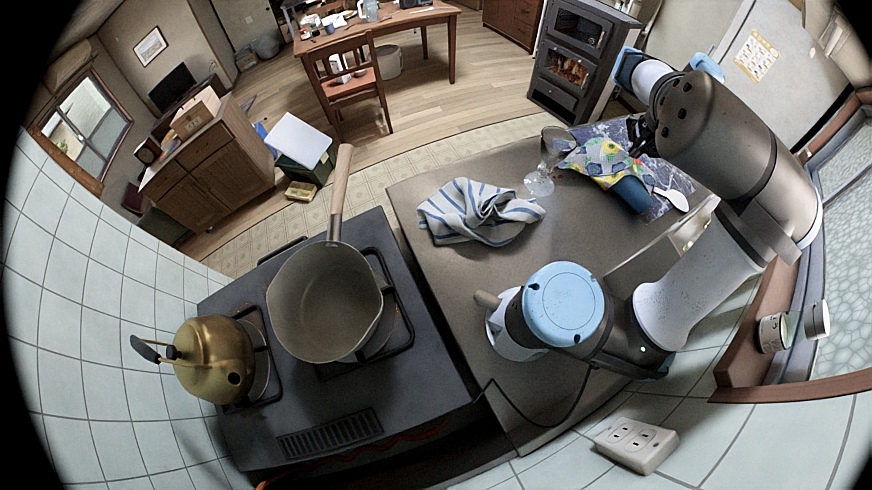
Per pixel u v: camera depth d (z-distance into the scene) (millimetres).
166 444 172
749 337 148
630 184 489
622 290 418
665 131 120
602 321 241
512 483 227
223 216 1337
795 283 168
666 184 568
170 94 1462
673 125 111
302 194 1484
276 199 1477
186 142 793
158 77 1195
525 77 2018
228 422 331
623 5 1082
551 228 503
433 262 473
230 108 945
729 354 153
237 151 1056
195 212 1138
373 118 1751
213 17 1401
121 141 963
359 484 344
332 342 379
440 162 1572
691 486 80
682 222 296
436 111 1773
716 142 89
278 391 367
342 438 346
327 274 422
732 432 90
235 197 1291
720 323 249
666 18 984
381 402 380
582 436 256
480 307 444
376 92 1346
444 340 593
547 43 1314
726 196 113
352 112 1791
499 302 392
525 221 461
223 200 1242
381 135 1672
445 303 446
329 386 385
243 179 1231
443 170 553
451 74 1825
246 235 1375
